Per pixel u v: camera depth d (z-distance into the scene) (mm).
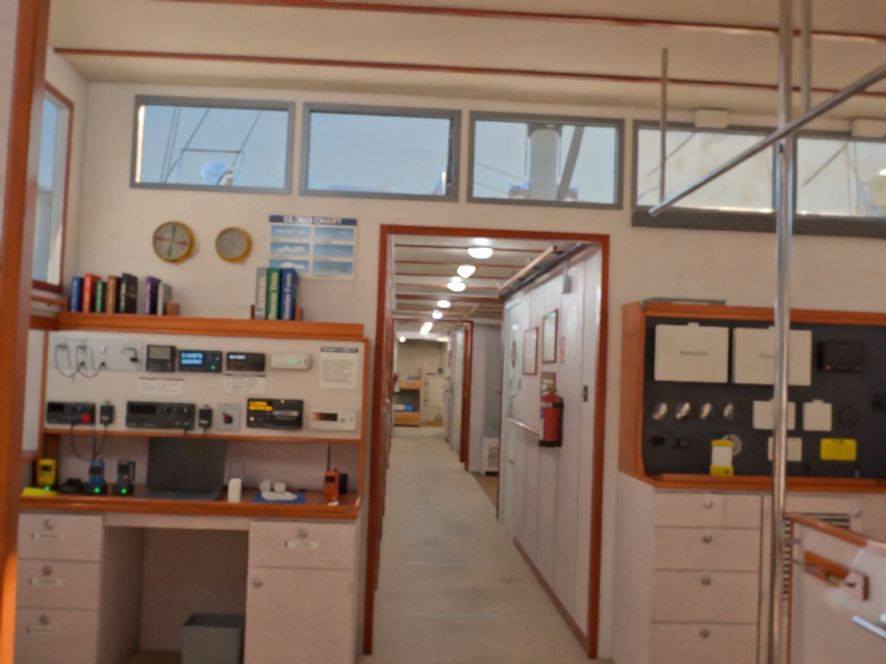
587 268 4429
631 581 3740
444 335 16518
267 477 3957
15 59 1274
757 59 3447
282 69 3783
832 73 3564
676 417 3766
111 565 3461
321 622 3358
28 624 3303
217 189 4013
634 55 3463
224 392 3777
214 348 3786
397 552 6193
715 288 4114
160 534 3904
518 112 4107
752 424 3788
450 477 10661
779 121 2406
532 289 6256
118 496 3560
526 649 4111
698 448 3771
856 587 2023
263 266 4014
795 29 3134
